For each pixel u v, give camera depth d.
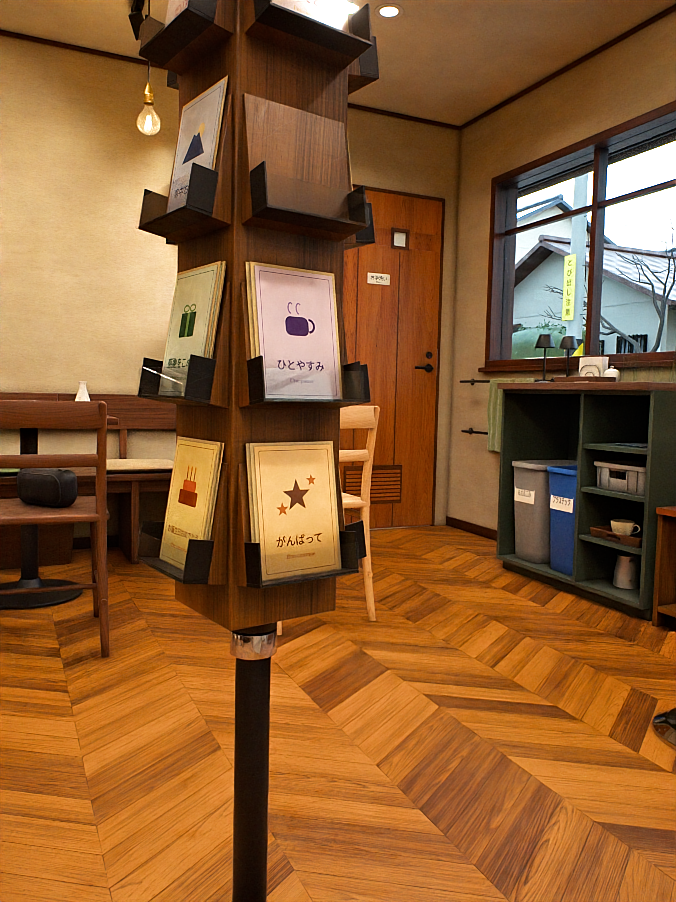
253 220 0.781
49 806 1.439
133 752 1.661
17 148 3.488
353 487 4.367
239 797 0.920
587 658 2.333
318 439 0.871
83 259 3.649
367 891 1.215
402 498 4.522
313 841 1.347
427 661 2.273
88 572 3.267
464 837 1.370
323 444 0.867
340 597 2.963
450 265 4.555
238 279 0.792
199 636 2.453
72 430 3.687
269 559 0.808
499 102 4.118
